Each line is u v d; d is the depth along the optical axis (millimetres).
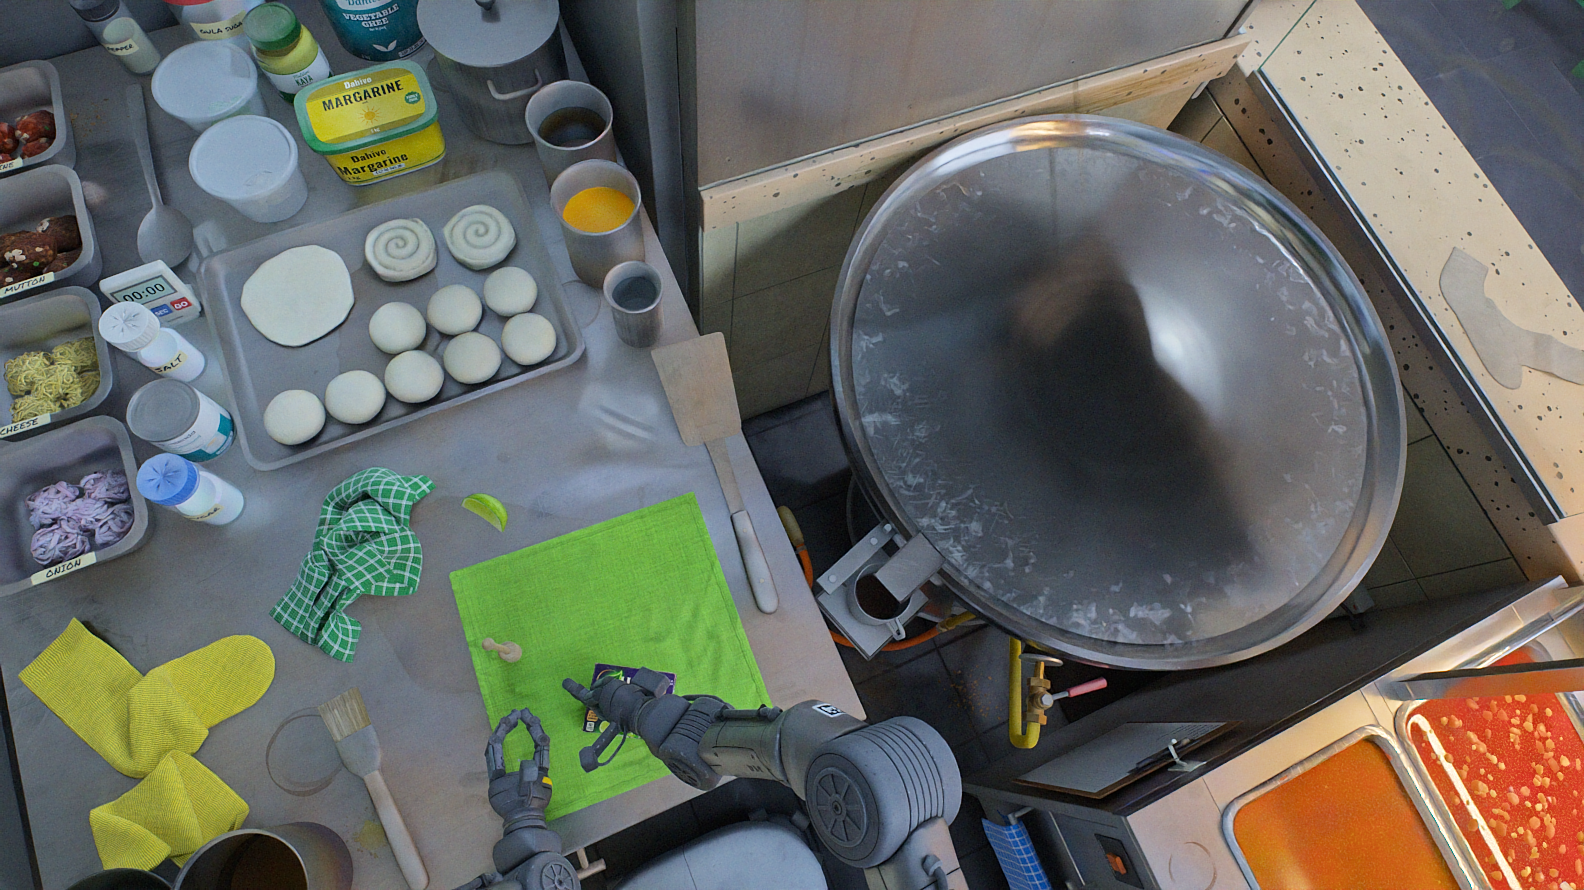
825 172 1088
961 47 994
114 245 1009
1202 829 942
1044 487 1014
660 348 992
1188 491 1032
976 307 1081
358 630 892
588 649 919
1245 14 1172
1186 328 1105
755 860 1408
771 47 866
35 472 892
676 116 988
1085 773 1159
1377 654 1128
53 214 1001
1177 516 1020
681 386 999
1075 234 1133
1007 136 1148
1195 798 952
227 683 868
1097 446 1038
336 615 883
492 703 892
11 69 998
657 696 797
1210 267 1140
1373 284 1212
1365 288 1226
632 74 960
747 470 1003
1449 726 1020
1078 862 1215
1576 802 1007
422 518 946
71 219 994
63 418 875
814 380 1874
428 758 870
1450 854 961
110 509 895
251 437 940
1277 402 1085
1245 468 1050
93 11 984
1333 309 1139
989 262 1105
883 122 1073
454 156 1095
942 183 1136
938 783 555
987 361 1059
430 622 912
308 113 1000
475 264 1029
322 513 913
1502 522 1154
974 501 999
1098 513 1011
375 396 958
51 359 953
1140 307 1108
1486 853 977
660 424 1009
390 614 911
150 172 1029
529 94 1031
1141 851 931
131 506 897
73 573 873
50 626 870
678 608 943
